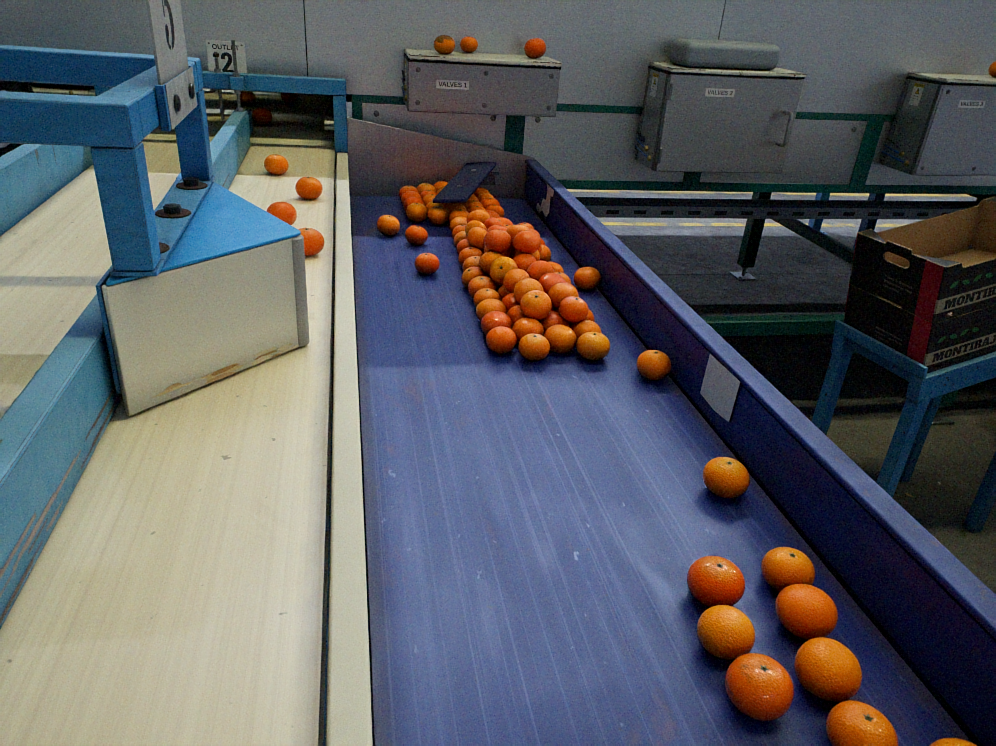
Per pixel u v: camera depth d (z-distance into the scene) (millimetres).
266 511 706
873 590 797
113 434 803
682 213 2626
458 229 1825
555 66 2068
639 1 2201
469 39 2109
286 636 576
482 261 1542
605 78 2283
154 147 2017
